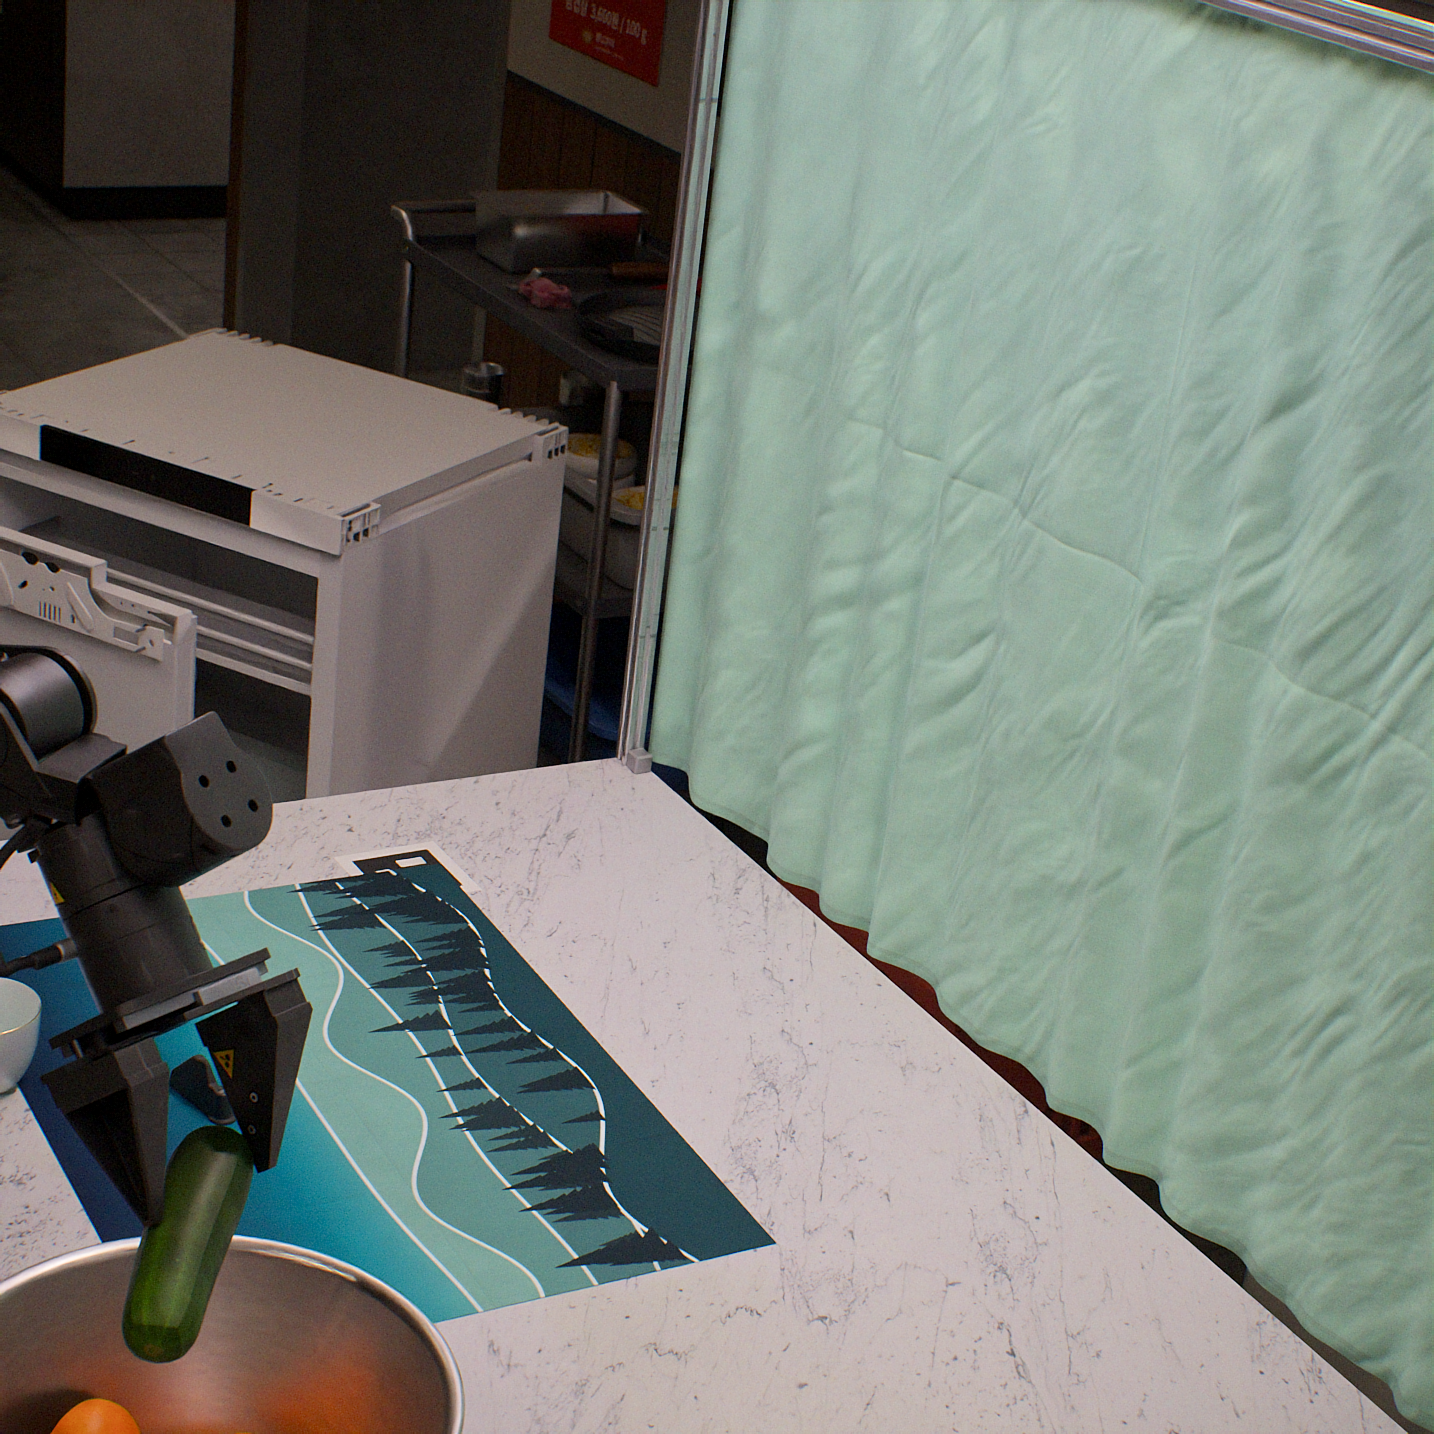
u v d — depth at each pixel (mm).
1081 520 1970
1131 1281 1879
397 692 3400
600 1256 1831
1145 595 1913
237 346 3751
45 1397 1536
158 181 7478
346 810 2408
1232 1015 1875
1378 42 1618
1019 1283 1861
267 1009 1392
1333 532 1734
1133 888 1981
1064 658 2010
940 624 2141
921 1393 1736
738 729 2446
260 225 6135
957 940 2168
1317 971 1813
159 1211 1364
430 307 6450
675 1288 1809
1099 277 1917
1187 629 1892
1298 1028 1838
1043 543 2010
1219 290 1810
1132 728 1943
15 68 7463
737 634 2417
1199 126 1824
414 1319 1534
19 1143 1873
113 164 7391
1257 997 1859
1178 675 1907
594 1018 2124
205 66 7412
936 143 2076
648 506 2468
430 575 3389
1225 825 1882
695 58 2301
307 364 3713
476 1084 2013
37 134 7363
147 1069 1325
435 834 2385
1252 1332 1841
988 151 2033
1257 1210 1897
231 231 6201
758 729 2427
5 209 7447
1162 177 1858
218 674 3942
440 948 2196
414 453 3419
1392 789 1728
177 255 7220
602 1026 2114
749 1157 1967
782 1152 1978
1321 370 1744
